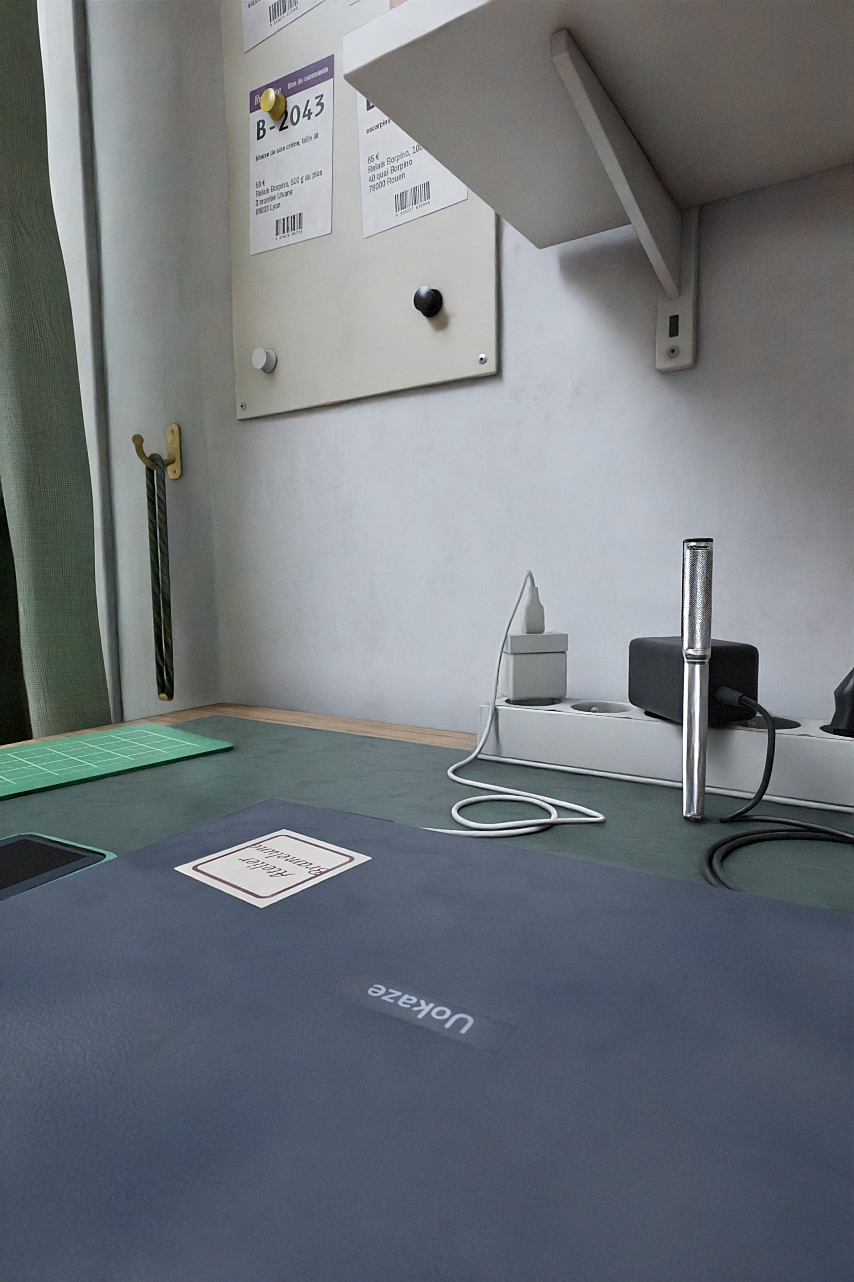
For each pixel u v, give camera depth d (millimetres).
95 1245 117
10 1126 143
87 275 839
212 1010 180
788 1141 136
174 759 510
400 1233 118
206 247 747
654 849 339
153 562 789
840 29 321
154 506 786
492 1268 112
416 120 381
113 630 882
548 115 379
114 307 837
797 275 459
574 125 387
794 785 398
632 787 437
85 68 825
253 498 740
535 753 483
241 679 773
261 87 680
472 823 370
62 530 616
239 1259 114
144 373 818
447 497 614
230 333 738
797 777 396
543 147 407
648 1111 144
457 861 271
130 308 822
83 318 848
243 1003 183
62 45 826
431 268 597
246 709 713
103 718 649
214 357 754
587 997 183
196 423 778
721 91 362
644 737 441
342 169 638
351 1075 156
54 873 301
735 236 477
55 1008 182
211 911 233
